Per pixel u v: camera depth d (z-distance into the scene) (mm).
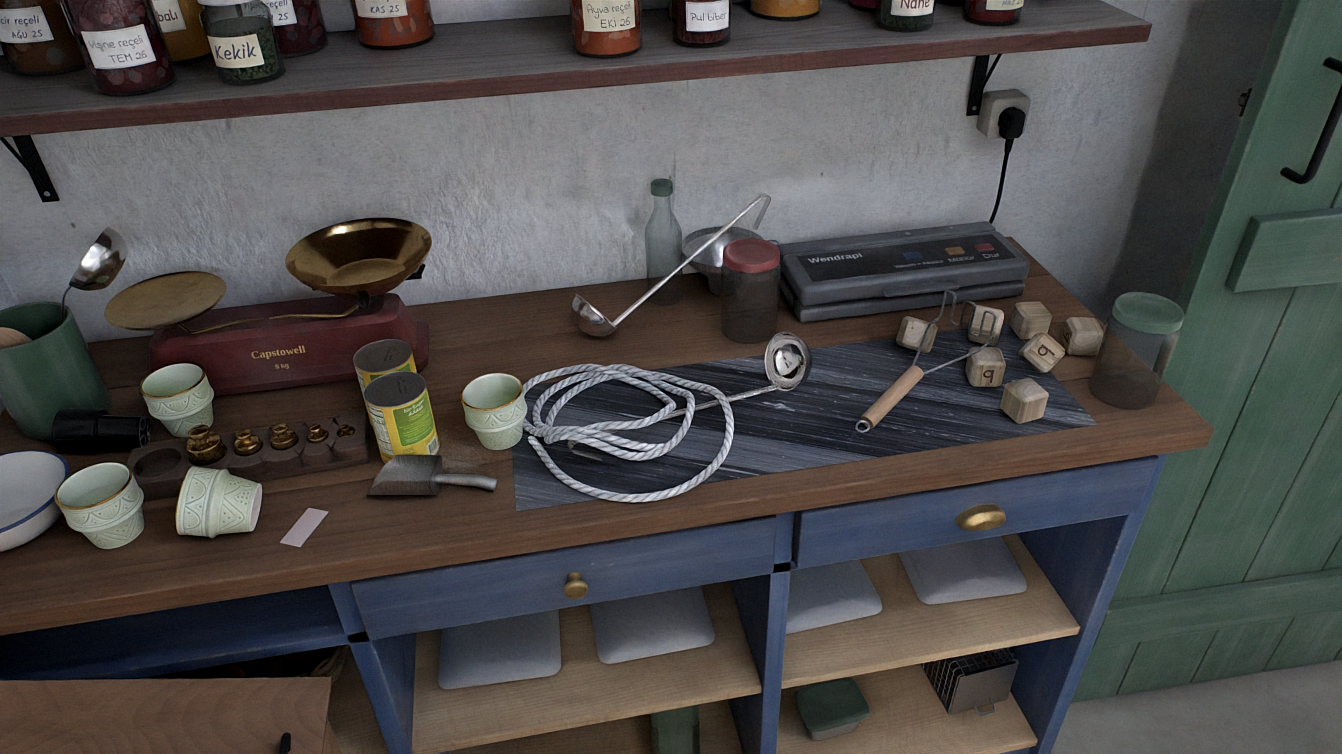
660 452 1180
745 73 1140
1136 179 1659
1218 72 1565
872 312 1451
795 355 1321
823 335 1417
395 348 1229
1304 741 1807
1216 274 1269
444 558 1085
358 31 1177
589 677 1464
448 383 1334
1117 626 1695
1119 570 1437
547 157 1420
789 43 1167
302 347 1305
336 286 1206
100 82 1041
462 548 1081
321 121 1322
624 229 1517
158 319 1235
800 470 1169
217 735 1010
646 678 1461
